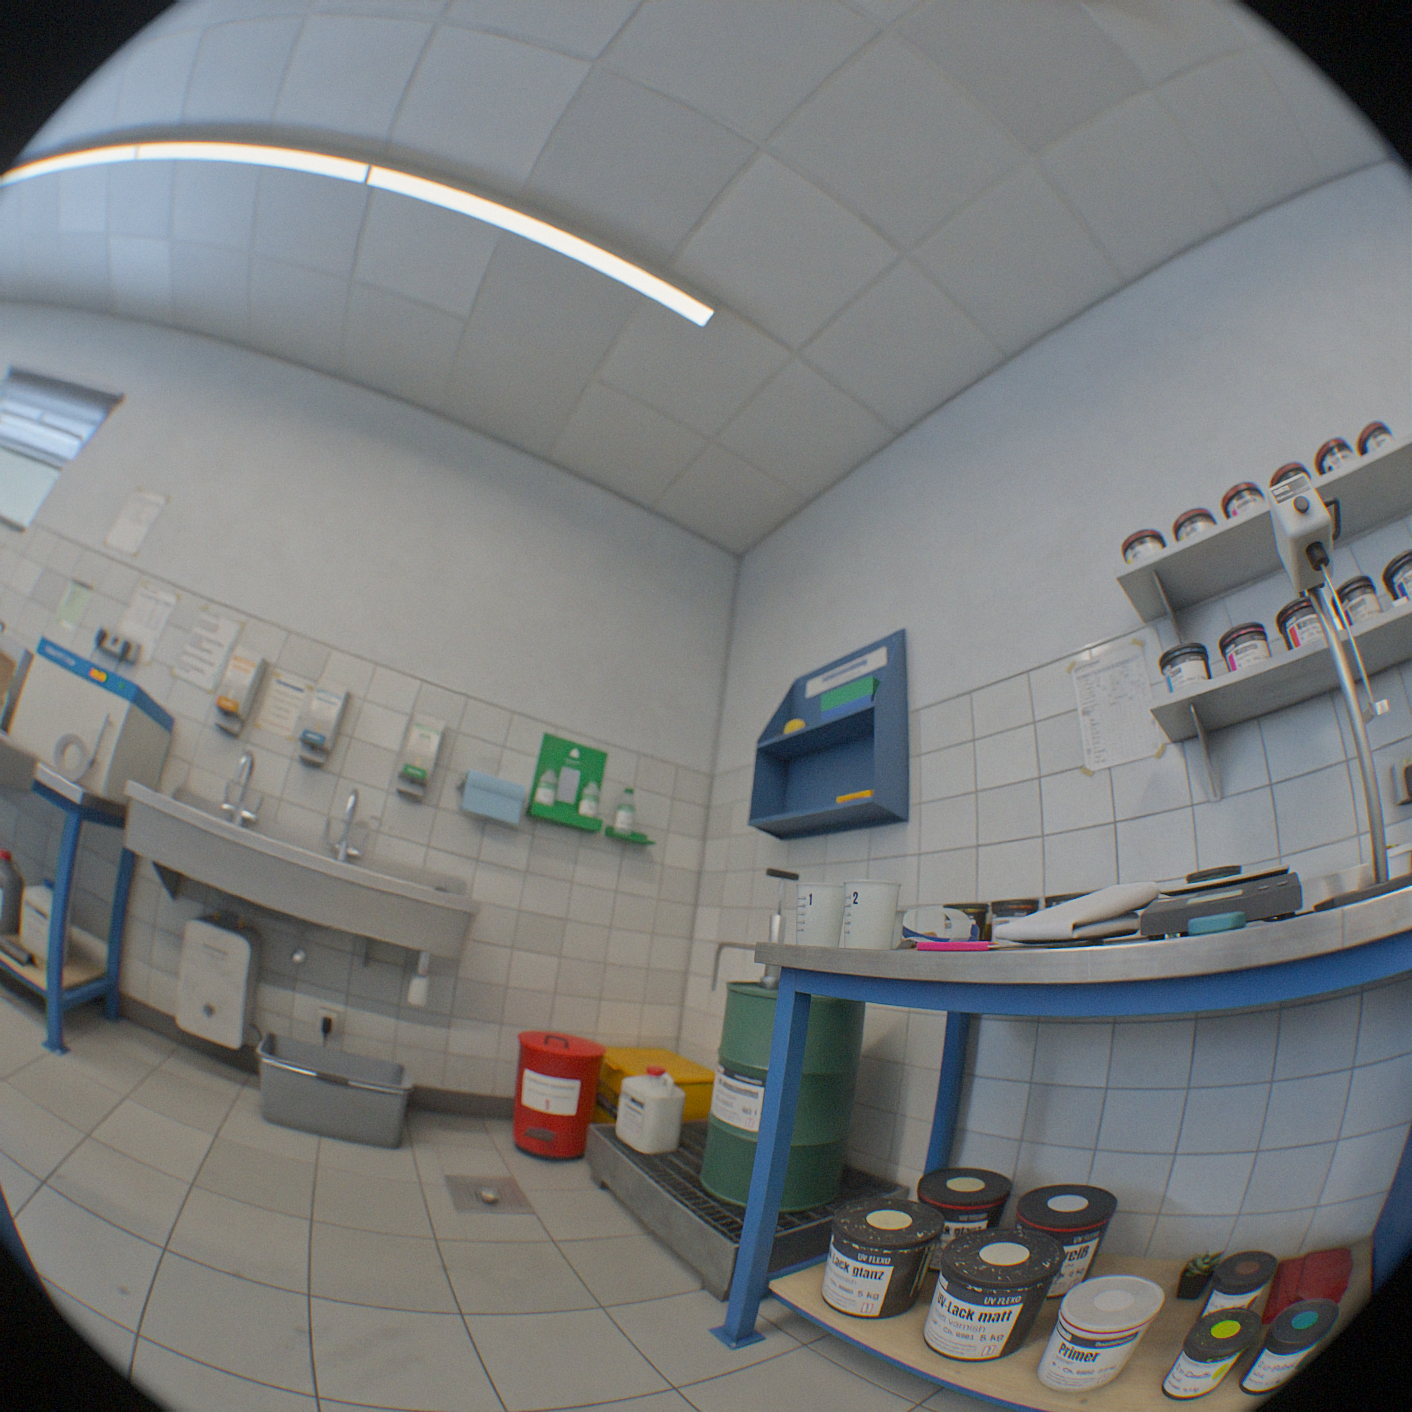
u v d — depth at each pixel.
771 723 2.175
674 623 2.758
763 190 1.254
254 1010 1.264
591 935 2.086
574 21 0.633
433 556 2.126
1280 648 0.738
